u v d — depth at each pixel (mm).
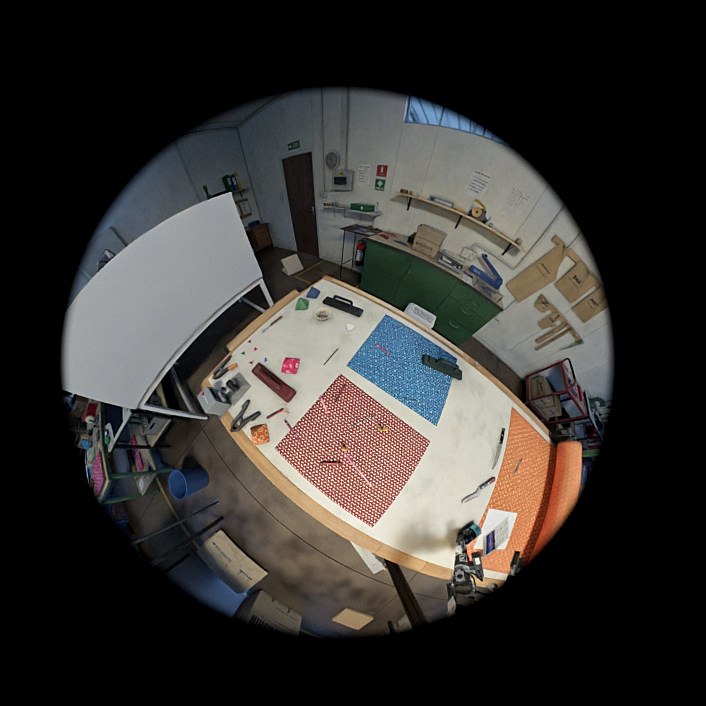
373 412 543
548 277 590
